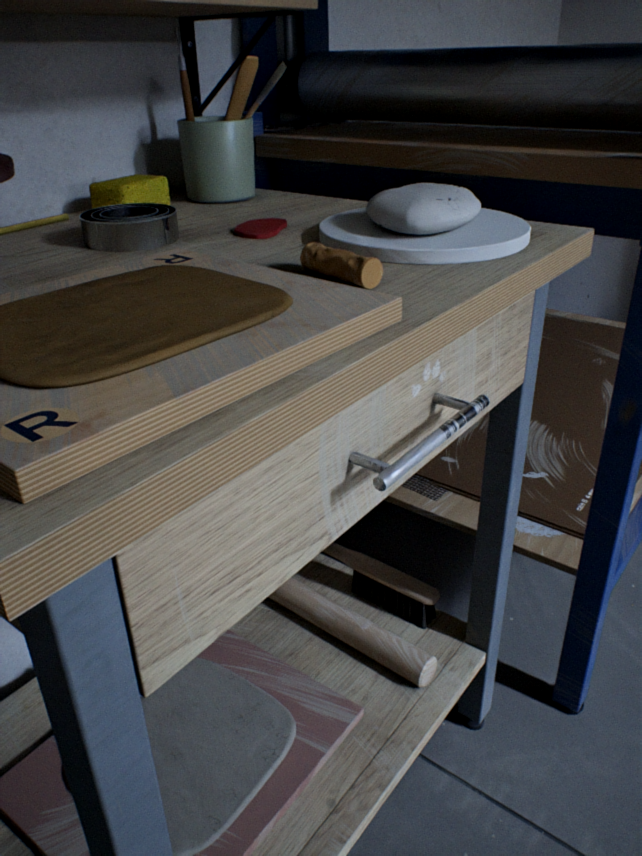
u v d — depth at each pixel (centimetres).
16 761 86.7
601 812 97.9
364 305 48.5
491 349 69.6
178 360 40.4
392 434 57.6
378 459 56.8
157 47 93.6
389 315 49.4
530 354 79.3
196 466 35.0
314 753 85.2
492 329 68.4
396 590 105.7
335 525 54.1
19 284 61.1
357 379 45.0
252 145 92.3
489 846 94.0
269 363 40.8
